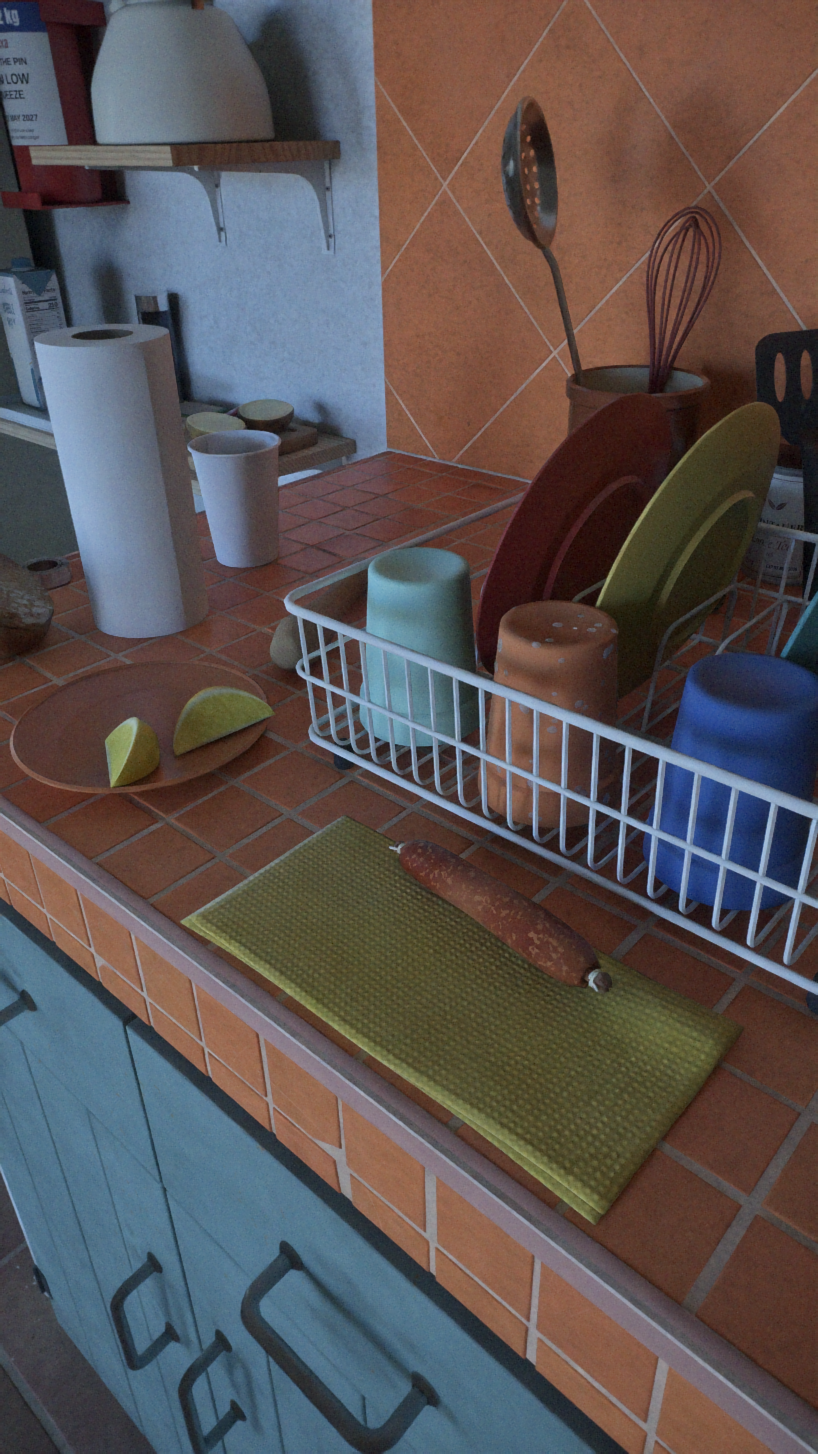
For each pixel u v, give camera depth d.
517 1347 0.404
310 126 1.152
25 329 1.413
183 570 0.789
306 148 1.101
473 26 0.960
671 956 0.477
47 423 1.366
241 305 1.354
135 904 0.519
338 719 0.679
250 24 1.153
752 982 0.462
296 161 1.119
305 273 1.249
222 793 0.605
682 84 0.854
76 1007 0.620
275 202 1.236
